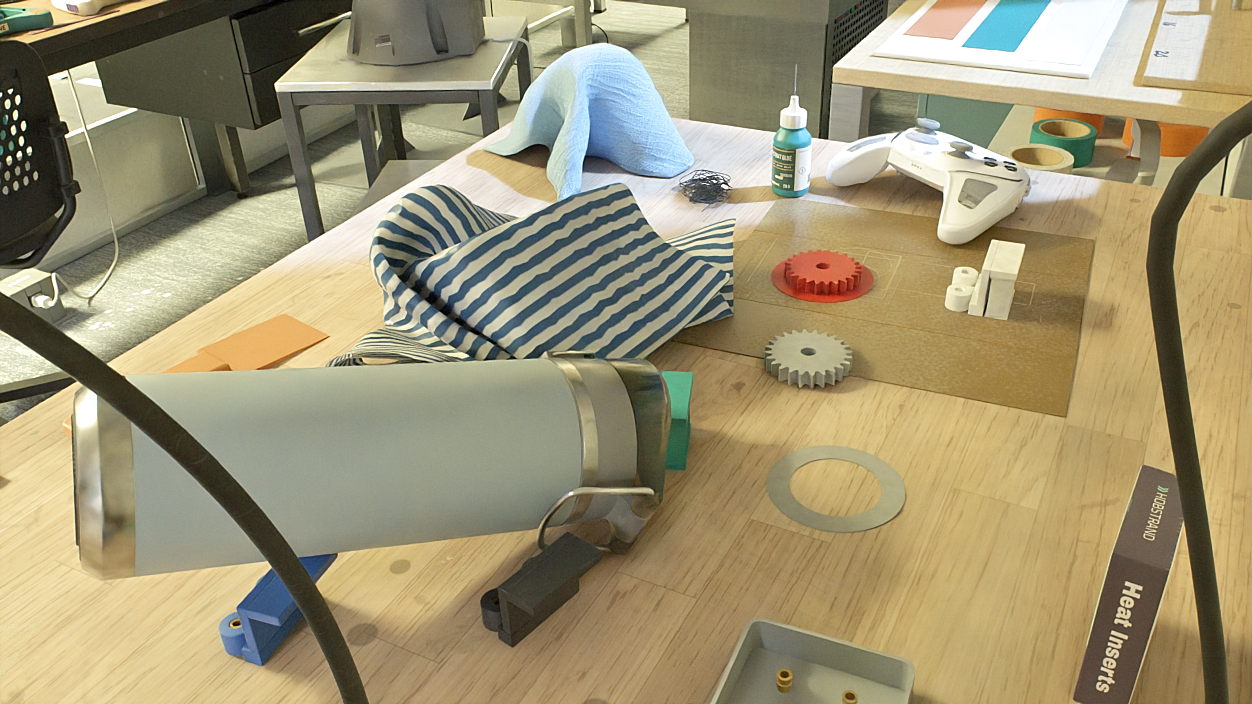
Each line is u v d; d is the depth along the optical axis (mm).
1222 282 721
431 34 2007
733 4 2888
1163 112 873
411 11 1968
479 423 458
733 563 509
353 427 435
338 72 1971
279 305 739
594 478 484
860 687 443
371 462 435
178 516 403
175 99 2340
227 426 414
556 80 916
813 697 439
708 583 499
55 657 474
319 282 766
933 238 789
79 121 3617
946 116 2226
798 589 493
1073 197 842
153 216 2918
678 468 571
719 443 589
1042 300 707
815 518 533
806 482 558
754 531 528
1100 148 1860
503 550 522
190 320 726
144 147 2875
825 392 627
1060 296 710
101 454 391
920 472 562
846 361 636
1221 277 726
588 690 448
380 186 2260
